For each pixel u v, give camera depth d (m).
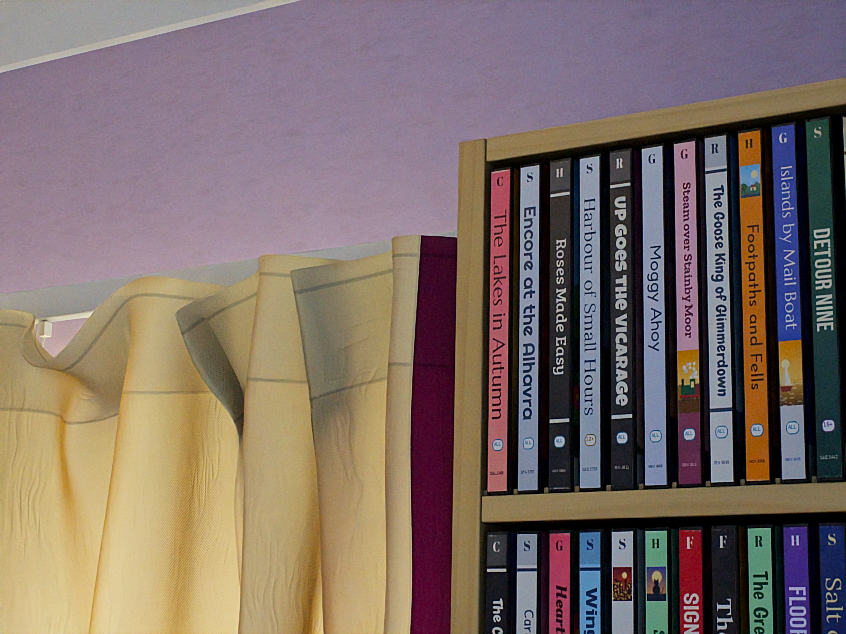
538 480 0.854
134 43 1.285
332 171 1.152
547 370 0.874
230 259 1.186
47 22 1.331
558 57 1.069
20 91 1.346
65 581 1.112
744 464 0.808
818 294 0.790
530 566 0.845
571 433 0.849
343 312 0.936
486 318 0.895
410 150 1.119
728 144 0.834
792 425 0.784
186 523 1.021
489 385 0.880
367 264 0.949
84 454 1.088
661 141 0.869
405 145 1.122
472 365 0.888
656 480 0.818
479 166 0.912
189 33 1.255
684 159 0.846
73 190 1.288
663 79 1.024
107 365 1.055
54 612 1.110
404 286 0.910
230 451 1.040
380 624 0.910
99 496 1.088
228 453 1.040
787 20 0.986
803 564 0.769
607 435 0.846
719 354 0.812
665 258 0.841
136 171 1.255
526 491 0.856
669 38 1.028
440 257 0.909
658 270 0.841
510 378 0.875
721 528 0.793
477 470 0.873
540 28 1.082
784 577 0.773
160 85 1.260
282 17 1.207
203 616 1.030
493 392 0.878
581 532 0.834
